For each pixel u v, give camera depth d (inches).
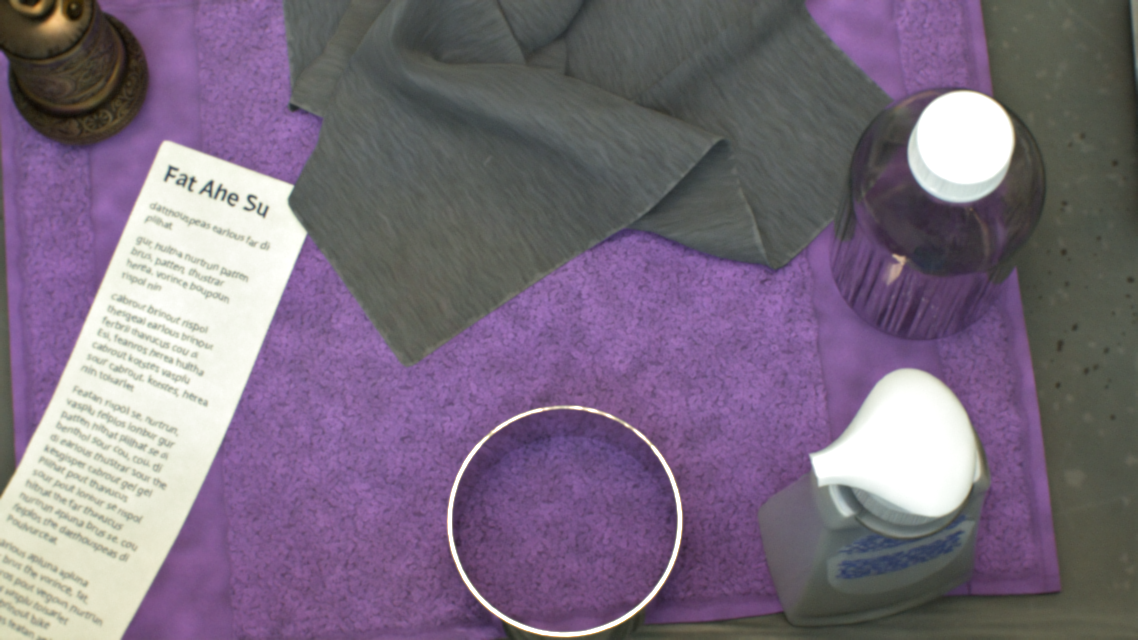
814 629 35.45
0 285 36.79
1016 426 35.90
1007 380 36.05
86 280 36.62
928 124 31.38
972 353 36.15
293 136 37.08
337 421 36.10
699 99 36.89
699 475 35.83
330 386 36.22
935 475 28.75
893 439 28.86
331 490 35.87
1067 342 36.34
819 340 36.25
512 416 36.07
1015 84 37.24
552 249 36.55
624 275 36.52
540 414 34.46
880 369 36.12
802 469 35.82
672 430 35.98
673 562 33.74
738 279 36.48
